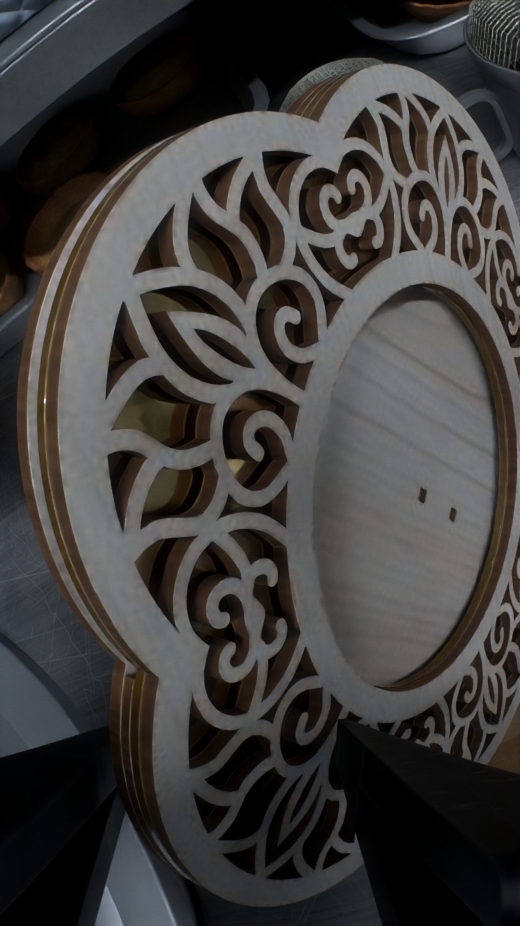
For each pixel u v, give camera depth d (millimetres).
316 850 137
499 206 181
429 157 152
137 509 97
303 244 120
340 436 144
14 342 408
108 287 91
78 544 90
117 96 426
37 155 465
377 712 147
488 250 175
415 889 96
